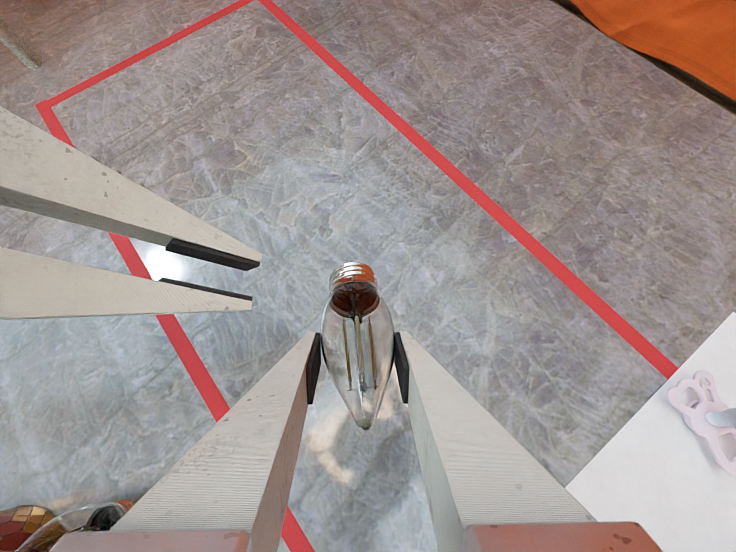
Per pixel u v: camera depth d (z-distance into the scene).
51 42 0.427
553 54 0.386
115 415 0.268
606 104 0.358
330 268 0.305
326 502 0.242
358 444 0.254
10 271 0.093
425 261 0.303
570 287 0.290
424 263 0.303
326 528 0.236
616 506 0.234
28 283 0.095
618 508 0.233
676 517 0.230
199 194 0.338
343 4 0.430
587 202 0.318
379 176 0.337
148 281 0.113
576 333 0.276
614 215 0.312
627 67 0.375
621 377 0.263
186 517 0.064
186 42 0.417
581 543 0.056
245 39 0.415
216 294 0.126
